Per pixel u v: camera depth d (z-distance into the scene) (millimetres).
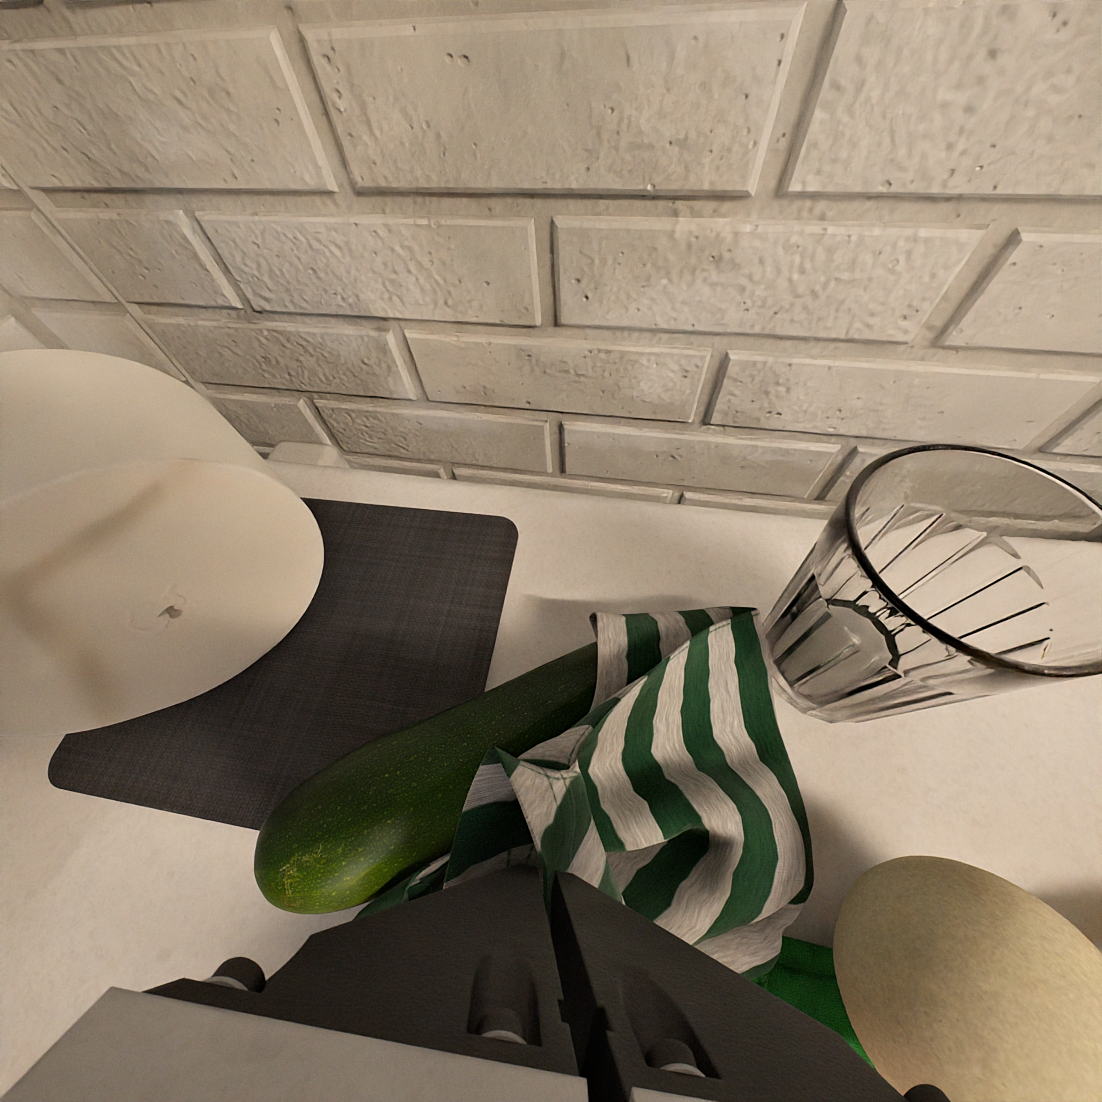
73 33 224
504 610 246
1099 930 164
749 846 153
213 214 285
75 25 221
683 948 73
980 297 245
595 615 216
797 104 199
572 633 237
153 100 238
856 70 185
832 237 234
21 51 230
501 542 268
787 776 182
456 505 287
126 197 289
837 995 156
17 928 183
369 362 361
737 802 162
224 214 284
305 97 229
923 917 125
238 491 177
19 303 383
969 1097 105
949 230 224
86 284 347
